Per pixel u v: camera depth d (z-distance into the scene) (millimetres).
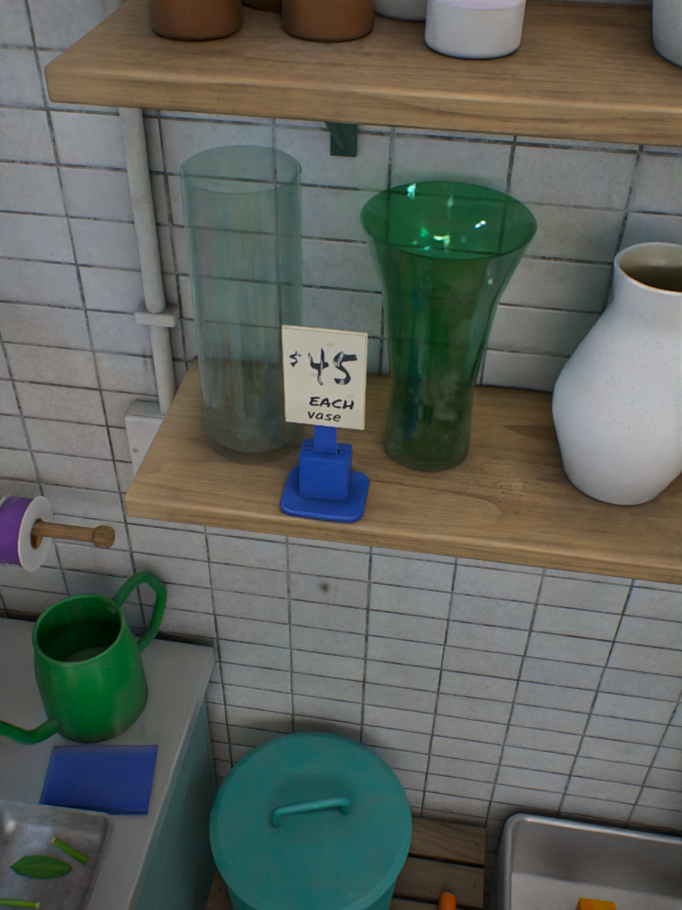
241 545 1108
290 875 1128
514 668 1173
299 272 857
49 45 759
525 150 752
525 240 801
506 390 894
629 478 731
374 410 867
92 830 1006
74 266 892
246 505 765
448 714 1258
